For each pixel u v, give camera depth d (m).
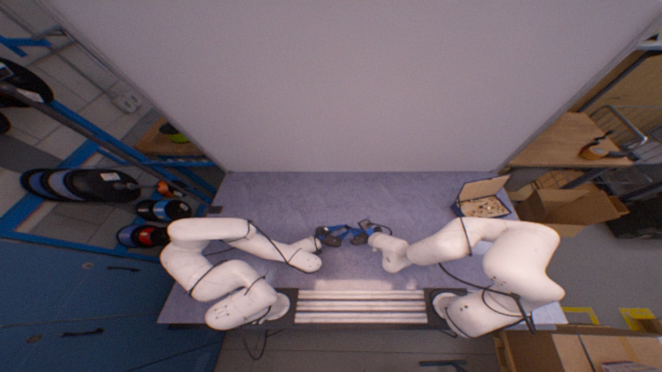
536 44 0.590
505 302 0.385
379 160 1.099
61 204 0.985
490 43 0.587
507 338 1.386
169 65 0.644
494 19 0.536
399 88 0.715
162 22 0.542
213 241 0.966
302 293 0.805
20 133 0.863
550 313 0.799
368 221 0.672
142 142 1.309
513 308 0.383
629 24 0.546
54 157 0.956
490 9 0.517
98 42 0.586
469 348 1.481
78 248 1.000
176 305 0.819
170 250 0.534
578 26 0.550
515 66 0.646
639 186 1.878
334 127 0.882
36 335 0.605
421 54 0.614
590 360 1.008
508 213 0.980
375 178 1.170
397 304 0.782
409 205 1.070
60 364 0.656
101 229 1.137
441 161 1.107
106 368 0.775
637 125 1.655
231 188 1.135
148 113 1.369
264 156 1.068
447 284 0.858
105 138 1.097
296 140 0.957
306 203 1.080
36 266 0.603
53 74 0.950
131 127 1.272
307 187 1.137
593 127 1.422
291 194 1.111
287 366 1.430
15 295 0.568
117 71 0.647
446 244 0.384
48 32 0.823
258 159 1.091
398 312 0.800
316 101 0.764
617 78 1.271
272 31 0.561
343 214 1.043
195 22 0.542
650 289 1.691
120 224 1.225
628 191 1.782
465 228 0.396
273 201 1.087
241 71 0.661
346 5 0.510
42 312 0.617
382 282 0.864
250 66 0.647
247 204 1.078
